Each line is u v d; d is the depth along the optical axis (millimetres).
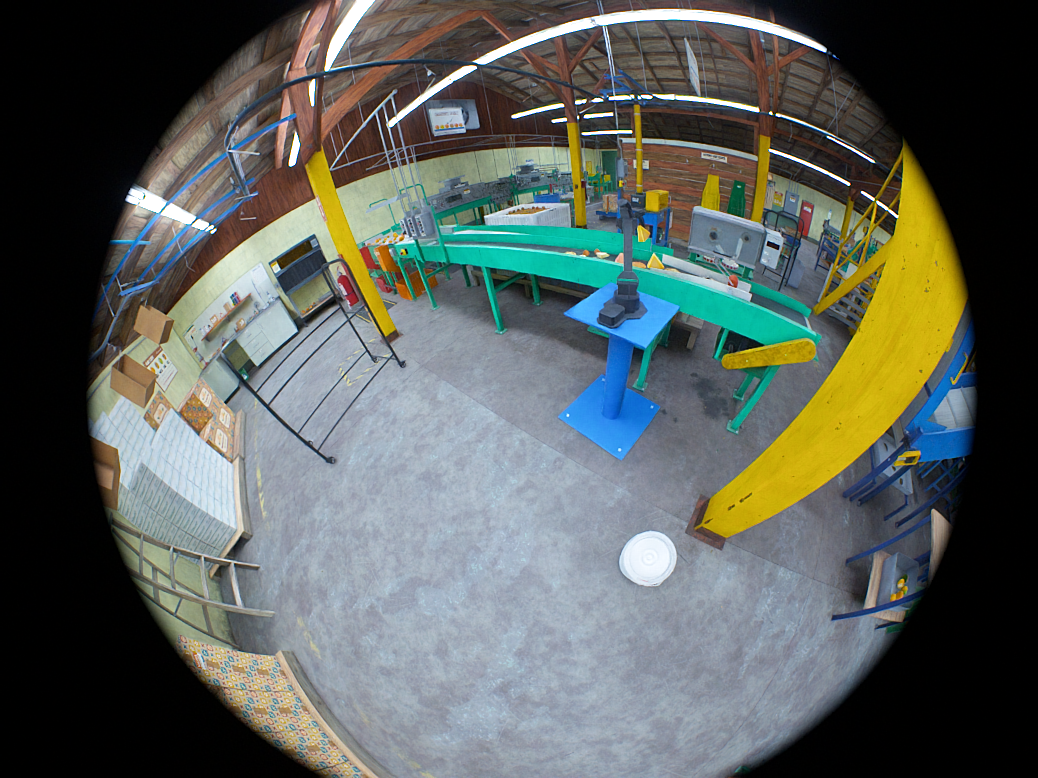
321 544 1246
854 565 477
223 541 927
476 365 2327
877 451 664
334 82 1192
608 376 1466
